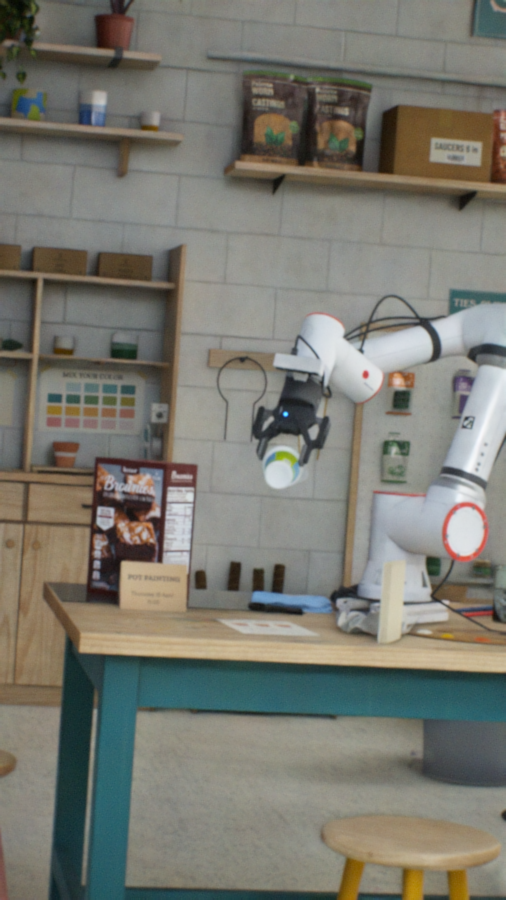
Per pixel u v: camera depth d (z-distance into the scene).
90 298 7.843
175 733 7.171
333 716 7.736
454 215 8.075
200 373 7.926
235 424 7.956
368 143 8.006
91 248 7.837
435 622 4.155
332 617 4.114
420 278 8.060
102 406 7.865
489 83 8.039
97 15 7.626
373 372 3.896
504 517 8.127
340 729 7.511
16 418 7.812
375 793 6.312
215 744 7.001
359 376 3.875
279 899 4.085
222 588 7.971
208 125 7.896
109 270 7.675
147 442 7.676
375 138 8.010
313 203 7.977
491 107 8.084
